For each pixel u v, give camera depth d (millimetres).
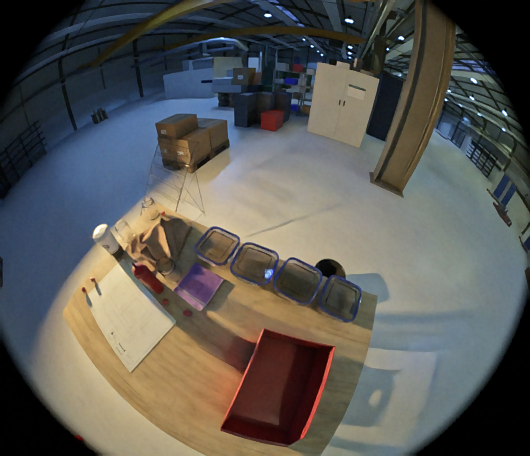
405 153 2327
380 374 975
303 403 336
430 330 1140
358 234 2079
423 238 2046
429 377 757
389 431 478
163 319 535
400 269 1721
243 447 241
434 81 1180
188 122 2540
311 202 2435
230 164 3023
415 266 1732
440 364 805
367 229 2139
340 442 556
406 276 1650
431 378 737
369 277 1679
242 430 267
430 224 2260
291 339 432
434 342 1025
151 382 370
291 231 2085
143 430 550
